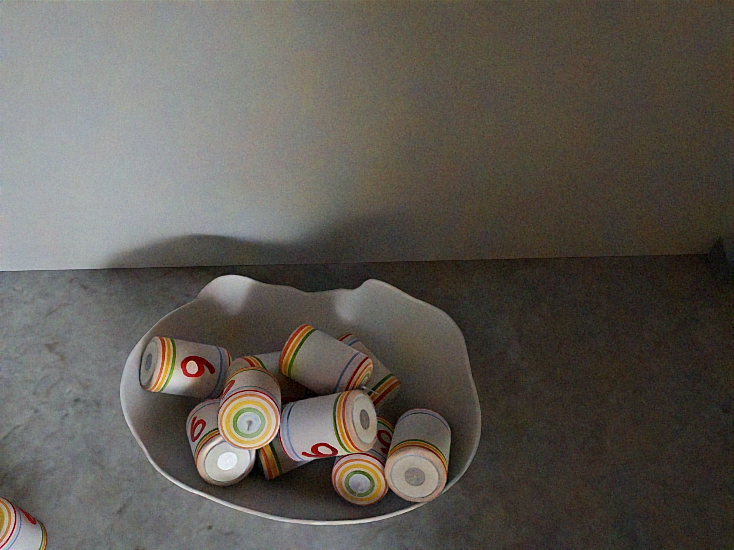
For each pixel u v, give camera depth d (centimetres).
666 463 65.2
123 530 62.7
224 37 53.6
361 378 59.5
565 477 64.6
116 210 70.1
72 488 64.9
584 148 64.1
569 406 68.4
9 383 70.9
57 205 69.3
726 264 73.6
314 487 62.8
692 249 77.3
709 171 67.0
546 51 55.2
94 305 75.7
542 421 67.6
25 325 74.5
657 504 63.2
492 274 77.1
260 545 61.8
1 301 76.2
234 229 72.9
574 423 67.5
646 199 70.2
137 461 66.2
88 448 67.0
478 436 59.9
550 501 63.5
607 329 73.1
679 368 70.5
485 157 64.8
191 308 67.5
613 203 70.6
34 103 58.7
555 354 71.6
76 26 52.7
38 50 54.4
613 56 55.7
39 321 74.8
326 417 55.4
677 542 61.4
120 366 71.7
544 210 71.3
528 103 59.5
